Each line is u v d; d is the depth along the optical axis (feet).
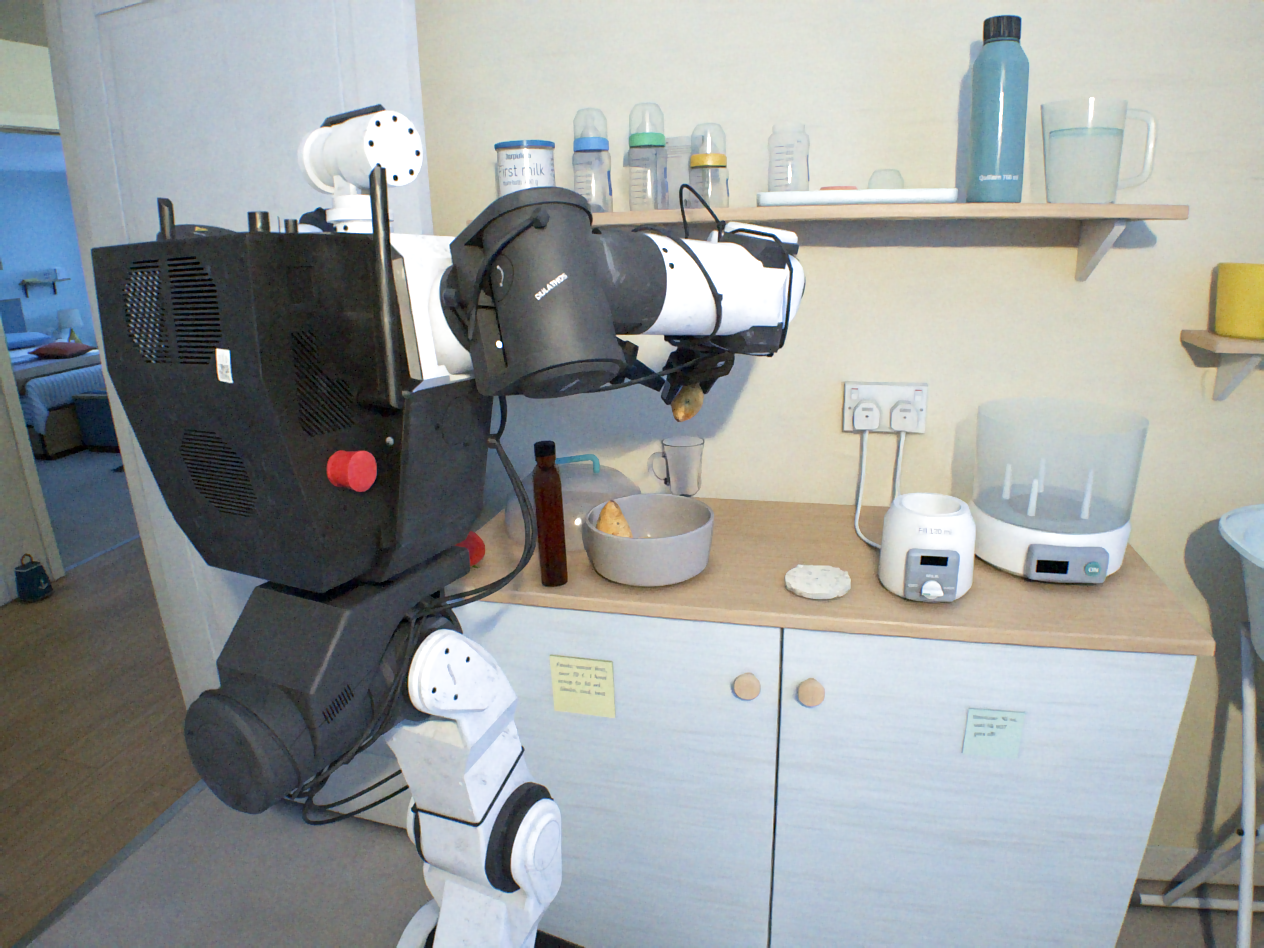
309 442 1.826
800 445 4.745
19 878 5.216
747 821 3.815
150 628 9.158
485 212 1.919
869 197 3.605
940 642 3.281
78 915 4.932
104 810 6.003
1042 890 3.539
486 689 2.704
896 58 3.969
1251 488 4.166
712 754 3.738
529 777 3.270
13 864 5.347
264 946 4.787
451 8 4.432
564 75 4.405
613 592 3.641
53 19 4.686
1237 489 4.187
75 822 5.844
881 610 3.374
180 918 4.974
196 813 6.017
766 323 2.439
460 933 3.213
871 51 3.988
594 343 1.863
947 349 4.365
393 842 5.751
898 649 3.337
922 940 3.797
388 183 2.168
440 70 4.563
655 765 3.841
